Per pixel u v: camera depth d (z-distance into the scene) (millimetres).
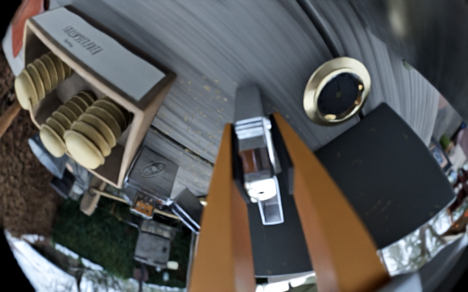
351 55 69
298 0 59
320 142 115
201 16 58
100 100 57
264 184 52
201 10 56
